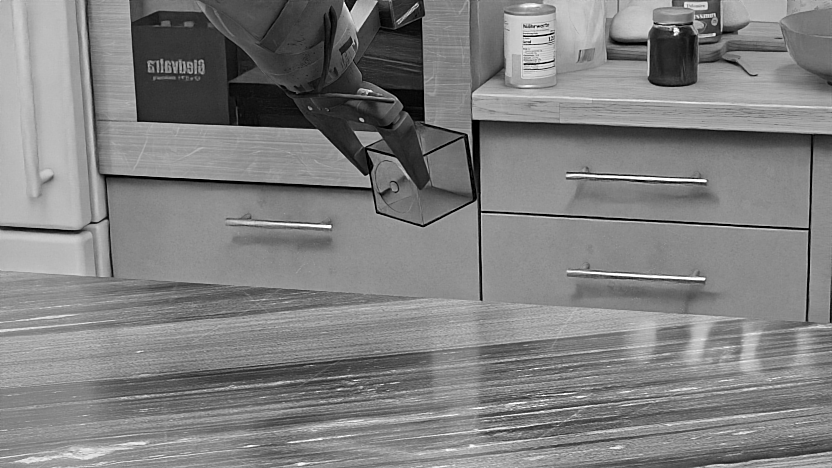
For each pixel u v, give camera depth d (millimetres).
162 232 3136
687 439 1955
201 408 2072
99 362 2214
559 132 2903
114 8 3028
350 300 2399
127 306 2401
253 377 2156
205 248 3121
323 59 1914
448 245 3002
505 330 2279
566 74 2991
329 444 1969
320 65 1950
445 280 3019
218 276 3128
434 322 2313
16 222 3101
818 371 2124
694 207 2875
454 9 2873
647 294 2932
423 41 2900
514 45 2892
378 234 3030
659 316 2311
